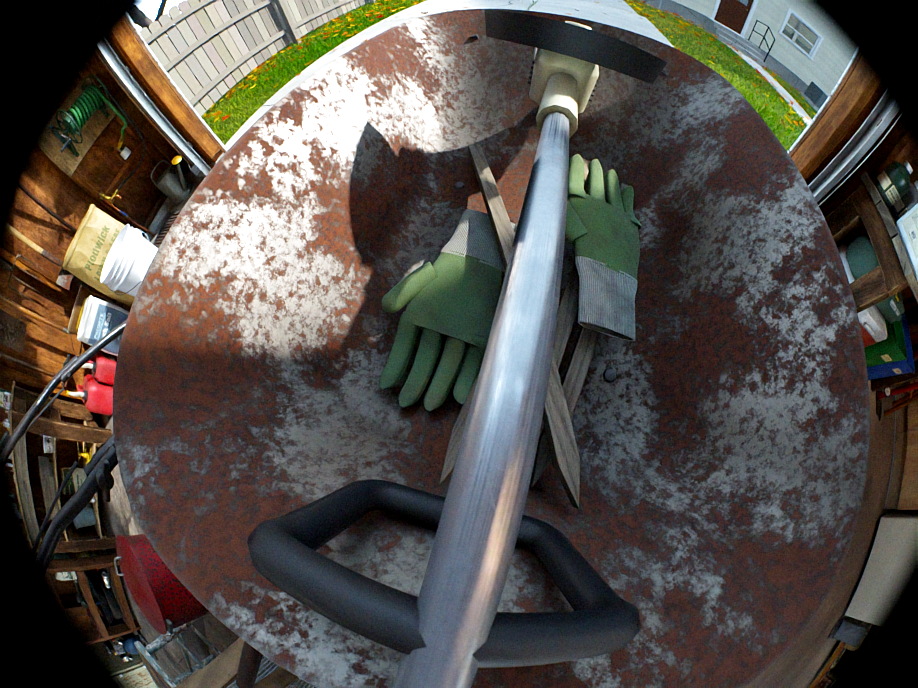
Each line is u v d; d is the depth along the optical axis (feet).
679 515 0.600
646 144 1.137
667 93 0.945
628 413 0.992
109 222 1.720
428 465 0.814
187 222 0.465
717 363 0.743
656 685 0.194
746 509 0.456
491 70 1.135
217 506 0.393
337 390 0.978
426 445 0.916
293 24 5.449
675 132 1.013
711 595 0.342
